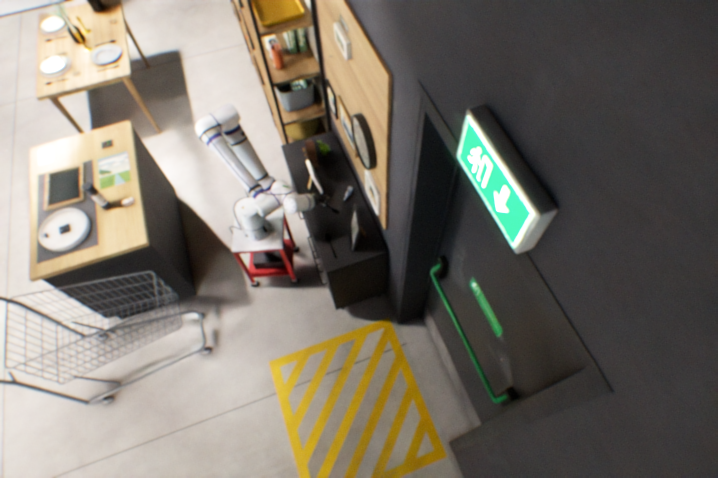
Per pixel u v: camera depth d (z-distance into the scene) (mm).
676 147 577
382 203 2359
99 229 2665
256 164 2658
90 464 2842
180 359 3030
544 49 762
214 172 4024
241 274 3518
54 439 2914
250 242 2948
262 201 2425
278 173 4017
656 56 560
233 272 3526
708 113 520
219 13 5213
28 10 5277
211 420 2980
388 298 3376
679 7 509
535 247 1017
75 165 2884
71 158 2941
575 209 829
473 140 1027
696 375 672
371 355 3200
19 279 3494
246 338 3261
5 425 2955
